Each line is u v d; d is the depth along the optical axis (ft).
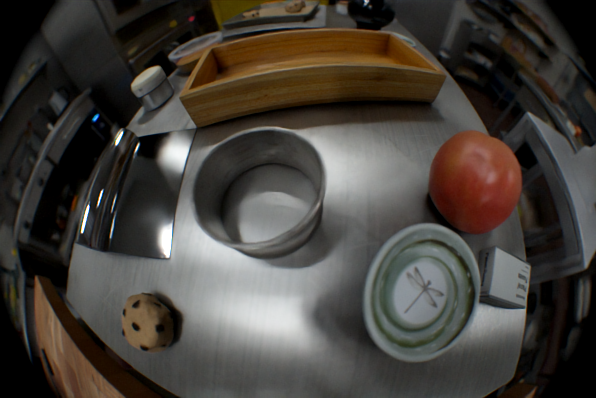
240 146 0.452
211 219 0.404
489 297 0.273
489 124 4.727
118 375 0.261
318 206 0.330
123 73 2.305
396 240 0.360
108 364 0.278
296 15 1.006
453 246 0.357
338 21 1.288
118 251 0.408
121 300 0.372
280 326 0.363
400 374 0.281
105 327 0.318
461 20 3.703
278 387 0.291
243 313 0.378
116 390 0.183
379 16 0.905
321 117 0.627
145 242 0.440
